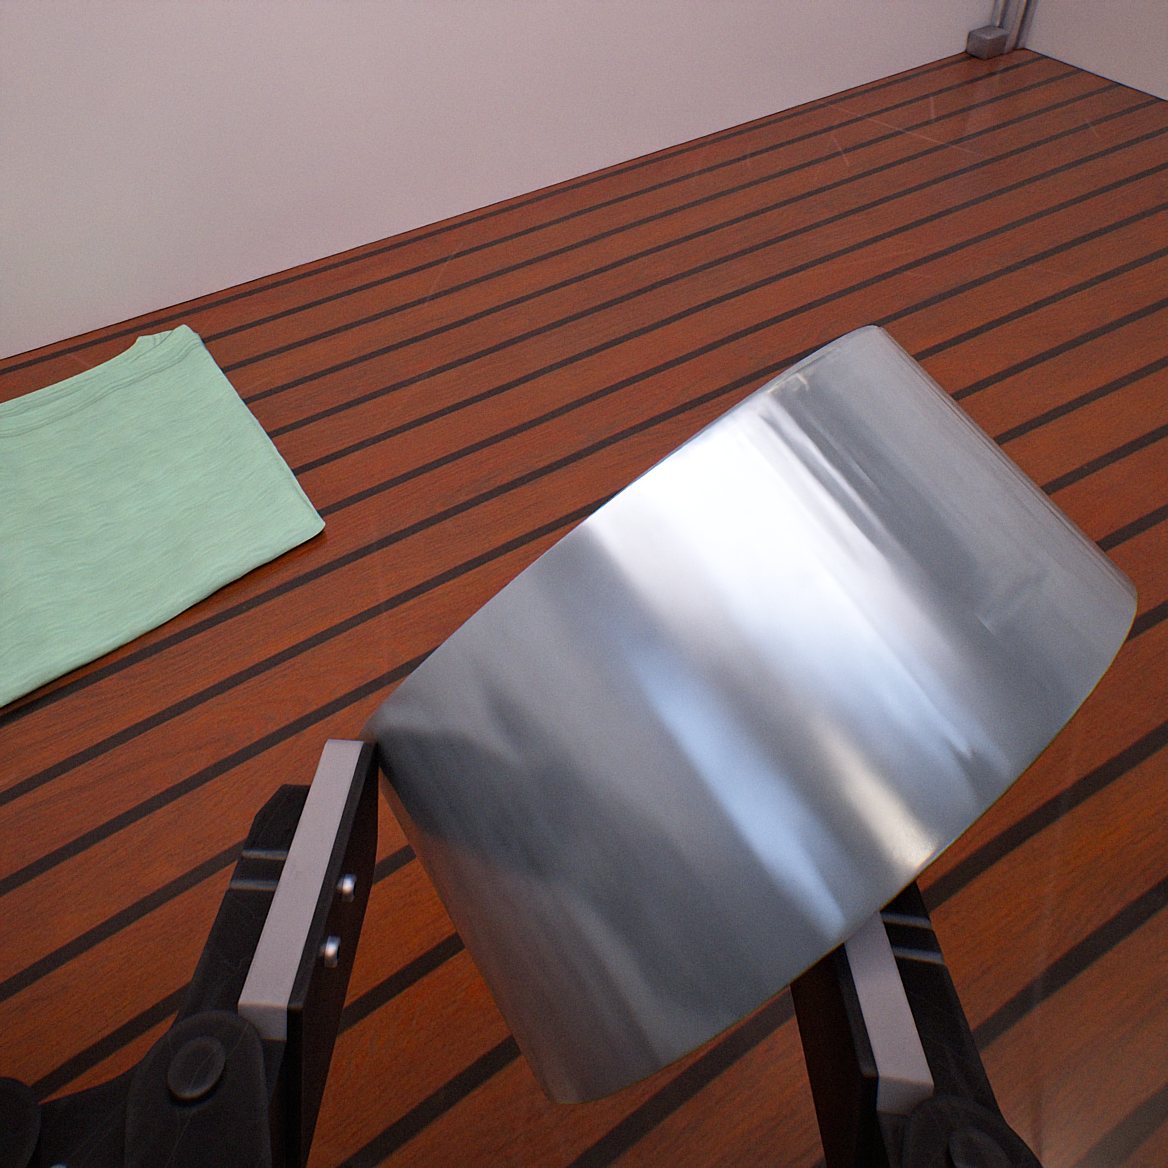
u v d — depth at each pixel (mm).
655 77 1012
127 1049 463
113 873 517
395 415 757
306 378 794
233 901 129
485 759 133
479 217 972
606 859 124
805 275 881
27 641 602
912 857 115
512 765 131
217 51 786
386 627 613
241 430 734
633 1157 429
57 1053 464
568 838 127
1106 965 478
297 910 124
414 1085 448
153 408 760
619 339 819
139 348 829
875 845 116
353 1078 451
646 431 735
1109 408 745
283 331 841
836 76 1140
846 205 967
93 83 755
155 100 782
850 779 118
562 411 754
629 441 728
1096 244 904
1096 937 486
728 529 129
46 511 682
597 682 126
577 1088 132
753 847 118
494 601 132
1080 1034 459
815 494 132
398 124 894
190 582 630
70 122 761
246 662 600
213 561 640
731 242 924
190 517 676
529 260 912
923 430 145
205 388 773
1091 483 690
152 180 812
